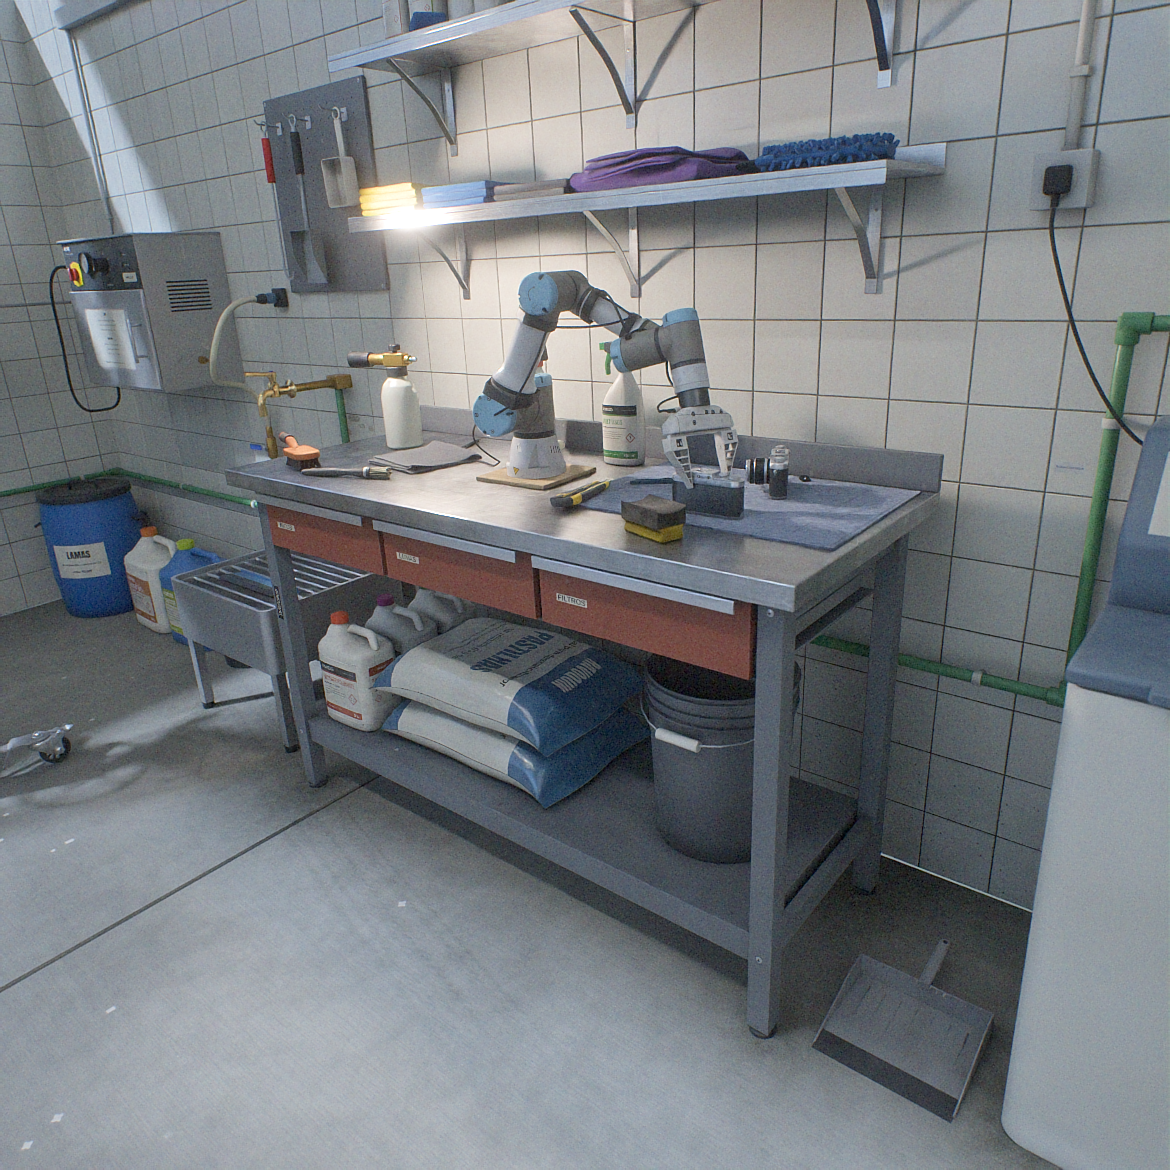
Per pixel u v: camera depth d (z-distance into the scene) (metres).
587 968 1.752
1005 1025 1.580
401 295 2.520
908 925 1.823
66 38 3.214
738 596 1.267
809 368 1.804
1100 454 1.478
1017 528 1.638
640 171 1.638
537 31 1.862
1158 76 1.319
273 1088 1.526
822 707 2.028
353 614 2.658
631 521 1.450
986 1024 1.560
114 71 3.125
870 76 1.570
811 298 1.758
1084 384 1.500
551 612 1.588
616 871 1.713
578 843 1.791
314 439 3.013
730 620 1.340
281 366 3.009
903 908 1.871
